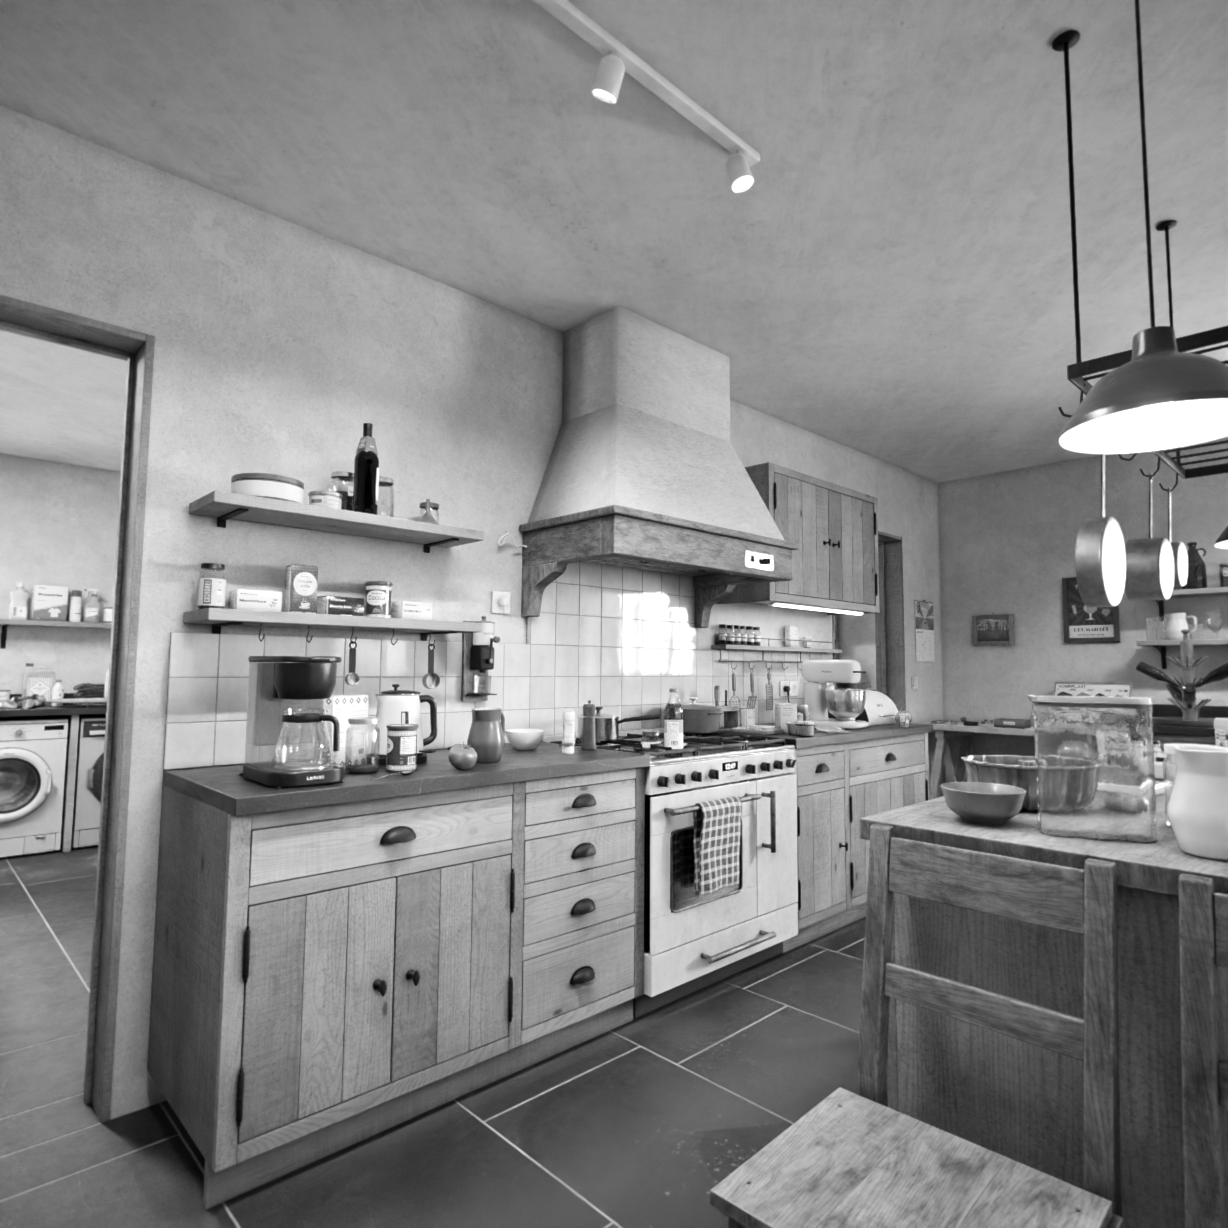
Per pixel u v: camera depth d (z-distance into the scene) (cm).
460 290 292.8
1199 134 204.8
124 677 211.7
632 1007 262.3
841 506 419.5
